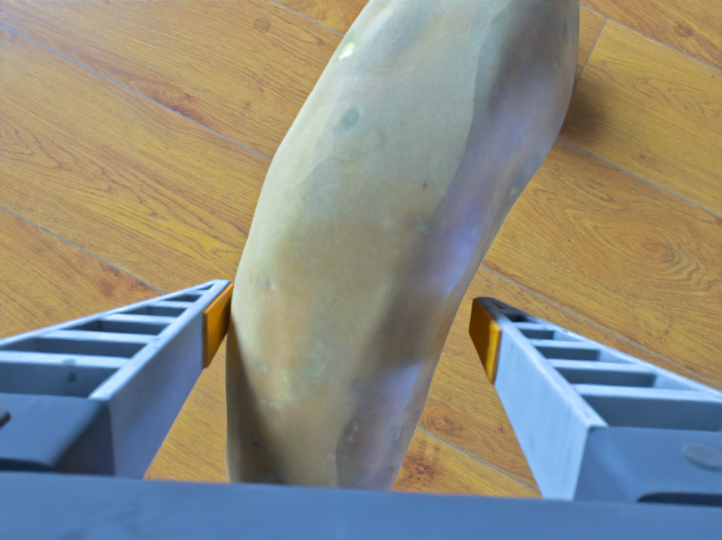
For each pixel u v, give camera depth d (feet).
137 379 0.236
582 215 0.840
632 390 0.256
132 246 0.795
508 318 0.378
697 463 0.194
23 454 0.173
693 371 0.789
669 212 0.848
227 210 0.815
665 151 0.874
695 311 0.811
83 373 0.242
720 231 0.845
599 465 0.205
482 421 0.758
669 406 0.252
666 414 0.253
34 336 0.270
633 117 0.886
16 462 0.171
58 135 0.831
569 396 0.243
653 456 0.198
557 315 0.800
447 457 0.744
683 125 0.887
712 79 0.911
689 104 0.897
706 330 0.805
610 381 0.284
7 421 0.190
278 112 0.858
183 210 0.812
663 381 0.280
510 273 0.812
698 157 0.874
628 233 0.836
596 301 0.808
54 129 0.833
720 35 0.933
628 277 0.819
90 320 0.299
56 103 0.844
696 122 0.889
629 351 0.792
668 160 0.870
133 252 0.793
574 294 0.809
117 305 0.773
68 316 0.766
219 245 0.801
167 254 0.794
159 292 0.780
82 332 0.279
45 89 0.849
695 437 0.213
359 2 0.915
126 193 0.814
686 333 0.802
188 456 0.729
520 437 0.297
